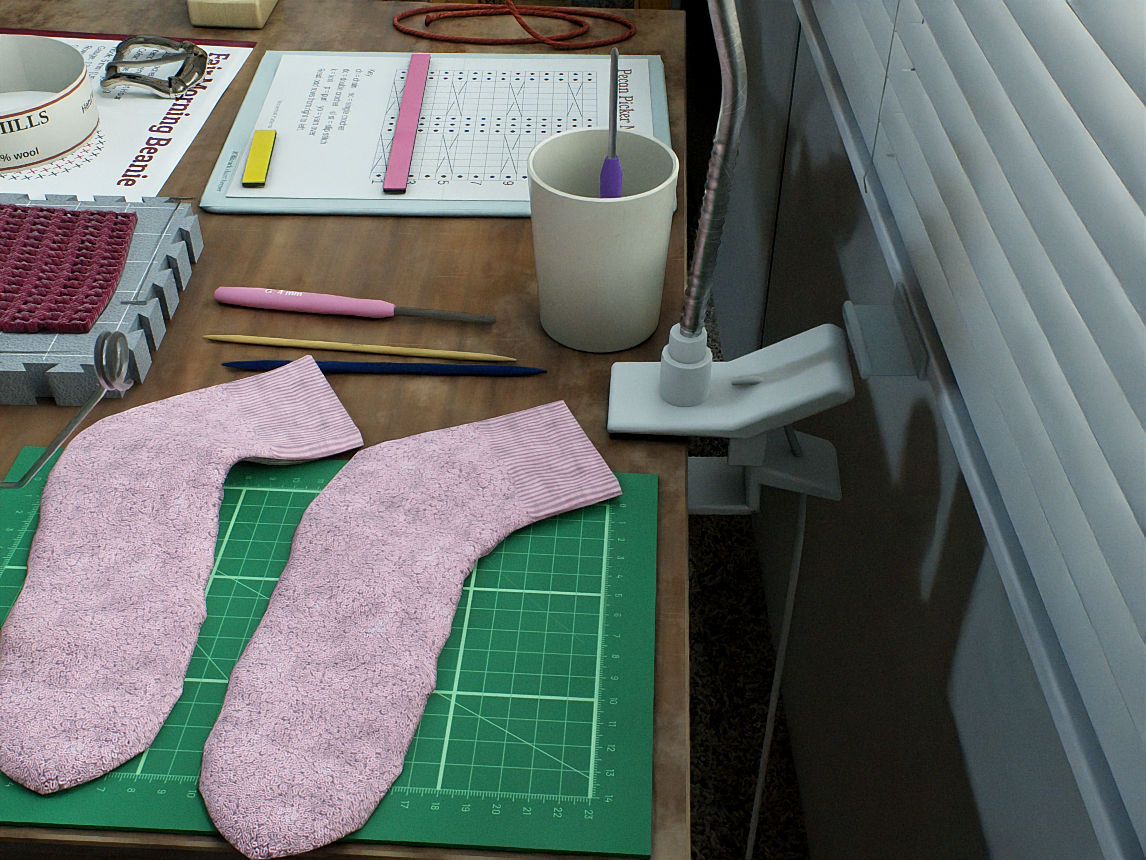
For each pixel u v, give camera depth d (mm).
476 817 430
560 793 437
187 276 668
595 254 585
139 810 432
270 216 718
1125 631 377
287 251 692
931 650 686
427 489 536
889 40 629
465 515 526
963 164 496
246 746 441
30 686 459
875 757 807
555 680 473
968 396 495
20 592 500
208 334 635
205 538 513
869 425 814
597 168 628
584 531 531
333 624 481
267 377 596
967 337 522
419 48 882
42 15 915
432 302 657
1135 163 364
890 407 763
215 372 613
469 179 740
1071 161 410
